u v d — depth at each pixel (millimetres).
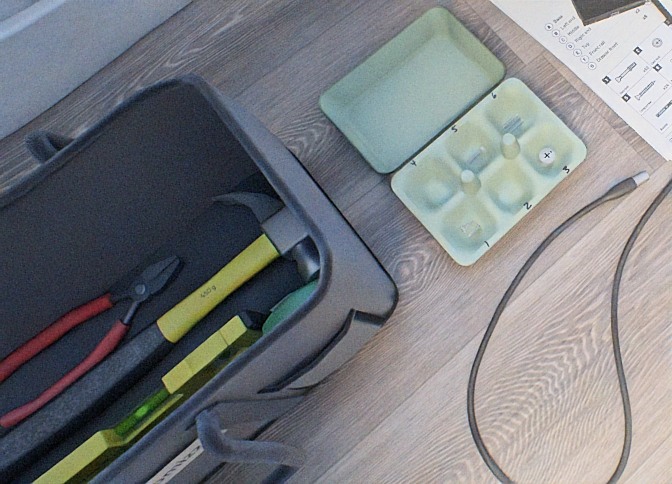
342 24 618
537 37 611
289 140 577
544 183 531
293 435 492
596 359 512
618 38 610
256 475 482
